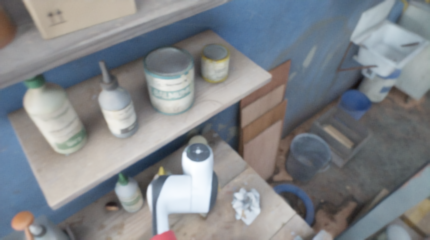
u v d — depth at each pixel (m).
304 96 2.043
